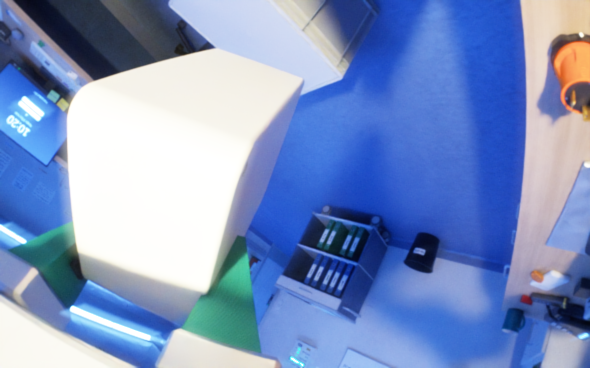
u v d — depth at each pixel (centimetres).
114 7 177.3
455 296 252.7
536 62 30.6
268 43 99.5
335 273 278.2
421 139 169.2
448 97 133.5
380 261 303.1
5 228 410.1
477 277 251.1
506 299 104.4
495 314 224.9
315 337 298.7
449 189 196.2
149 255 7.7
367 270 283.9
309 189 315.8
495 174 159.5
